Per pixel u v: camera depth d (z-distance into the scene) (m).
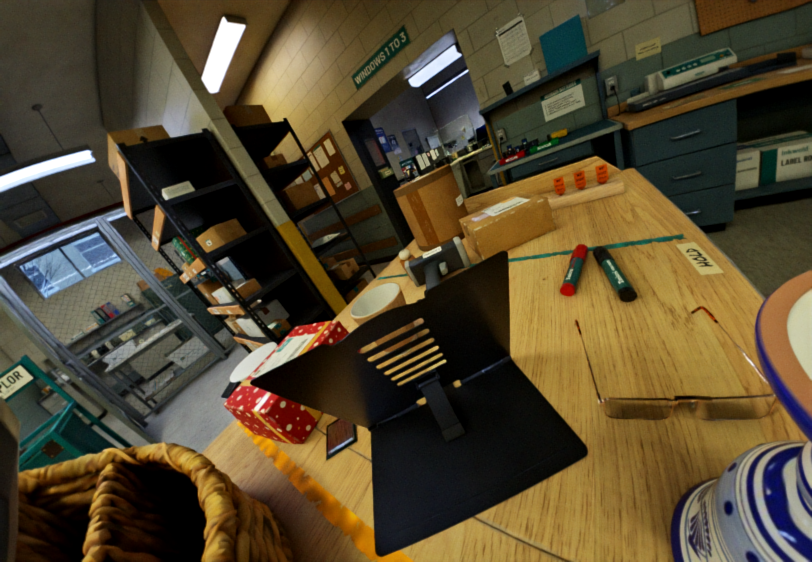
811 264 0.863
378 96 2.639
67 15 1.215
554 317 0.339
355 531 0.215
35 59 1.306
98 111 2.215
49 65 1.438
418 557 0.180
